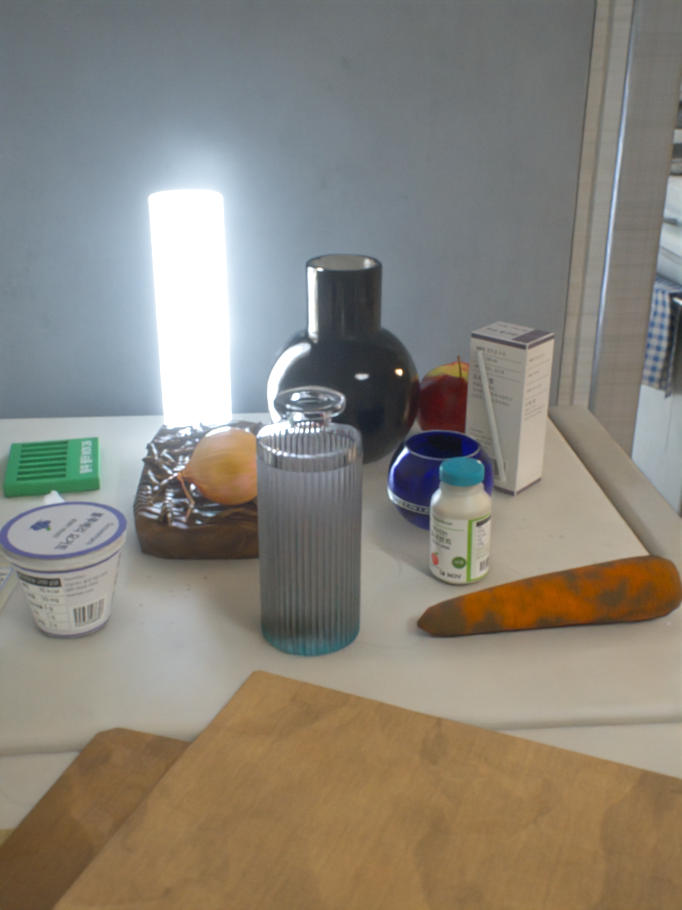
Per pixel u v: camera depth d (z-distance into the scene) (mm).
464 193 913
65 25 832
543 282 951
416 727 516
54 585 562
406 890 418
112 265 912
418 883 421
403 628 602
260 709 528
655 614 598
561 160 908
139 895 415
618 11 868
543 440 778
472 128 891
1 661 569
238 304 936
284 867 429
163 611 617
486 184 911
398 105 878
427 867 429
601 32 874
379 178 901
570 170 912
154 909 408
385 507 750
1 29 829
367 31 852
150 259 913
